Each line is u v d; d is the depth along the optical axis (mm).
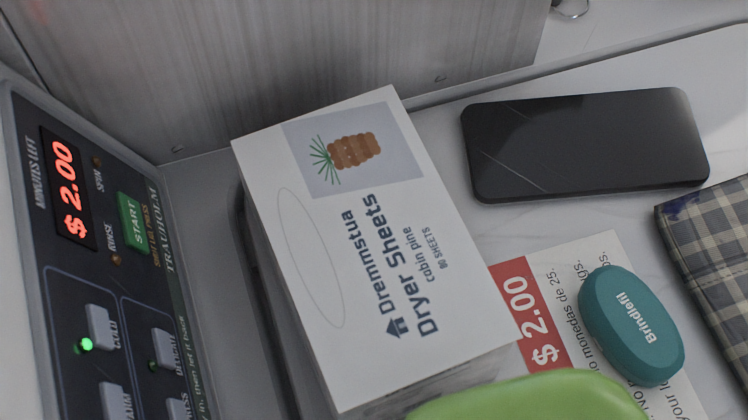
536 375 327
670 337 456
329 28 471
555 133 536
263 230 467
